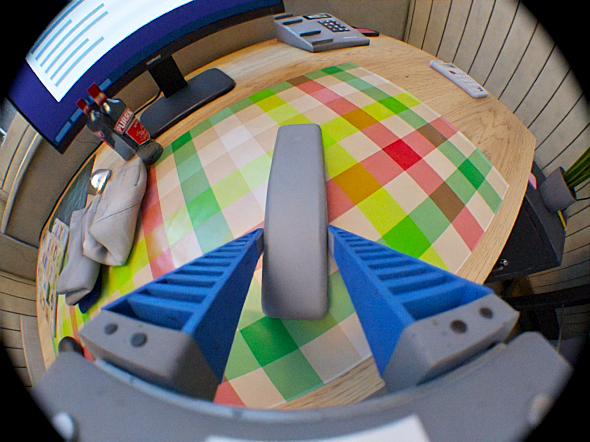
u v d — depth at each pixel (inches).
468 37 11.75
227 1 6.07
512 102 12.59
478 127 7.45
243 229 6.60
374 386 4.13
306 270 4.50
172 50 7.24
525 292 21.39
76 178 11.95
